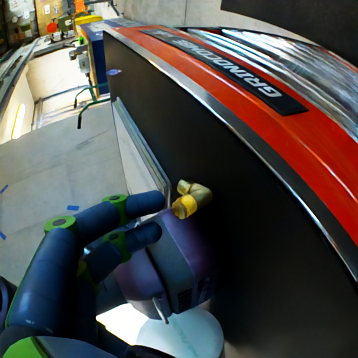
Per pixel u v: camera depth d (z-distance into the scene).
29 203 1.247
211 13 1.306
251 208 0.119
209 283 0.180
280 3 0.780
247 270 0.145
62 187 1.356
